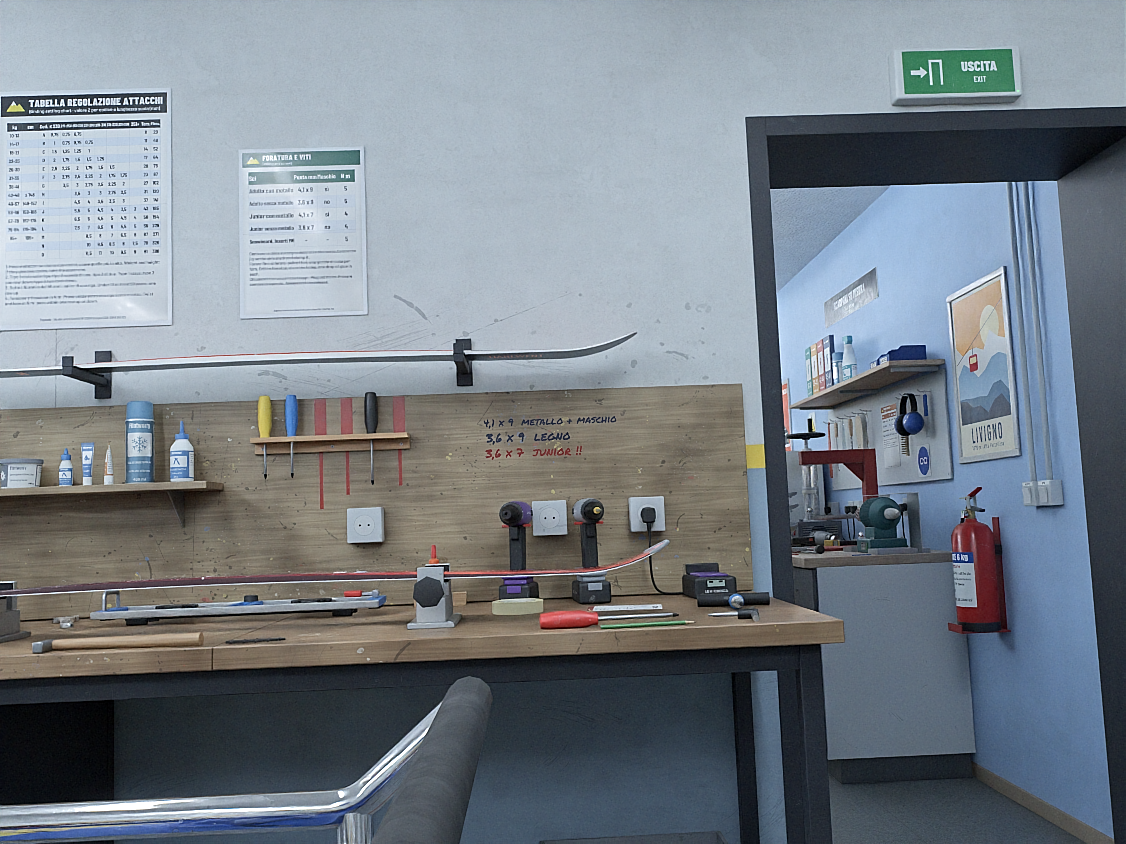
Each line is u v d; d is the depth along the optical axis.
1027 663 3.601
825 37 2.663
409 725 2.468
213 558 2.475
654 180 2.614
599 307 2.578
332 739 2.460
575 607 2.239
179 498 2.452
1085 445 2.985
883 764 4.044
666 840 2.209
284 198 2.577
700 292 2.590
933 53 2.615
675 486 2.523
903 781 4.037
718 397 2.547
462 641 1.754
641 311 2.581
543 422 2.528
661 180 2.614
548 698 2.483
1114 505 2.847
